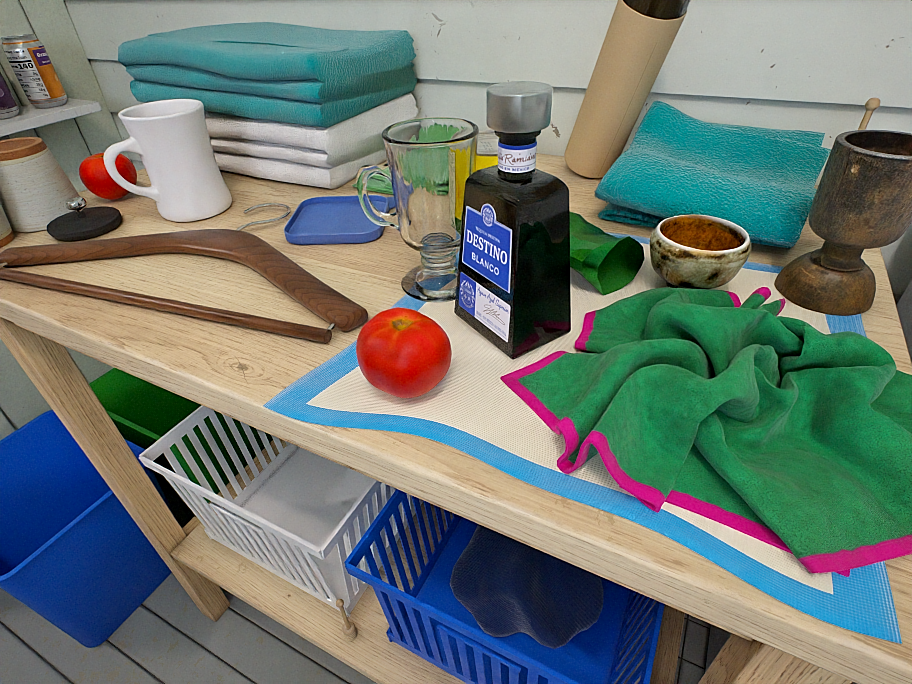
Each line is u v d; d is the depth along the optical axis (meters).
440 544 0.919
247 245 0.531
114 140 1.230
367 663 0.793
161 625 1.127
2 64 1.013
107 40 1.077
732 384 0.276
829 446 0.301
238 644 1.090
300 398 0.363
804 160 0.552
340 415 0.348
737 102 0.636
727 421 0.313
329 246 0.553
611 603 0.847
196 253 0.544
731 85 0.623
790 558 0.256
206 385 0.383
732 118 0.646
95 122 1.184
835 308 0.411
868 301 0.411
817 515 0.258
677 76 0.644
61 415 0.741
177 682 1.037
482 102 0.783
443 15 0.738
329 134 0.643
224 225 0.608
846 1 0.542
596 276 0.434
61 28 1.081
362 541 0.682
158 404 1.430
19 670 1.067
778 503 0.258
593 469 0.304
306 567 0.770
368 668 0.788
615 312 0.408
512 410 0.345
